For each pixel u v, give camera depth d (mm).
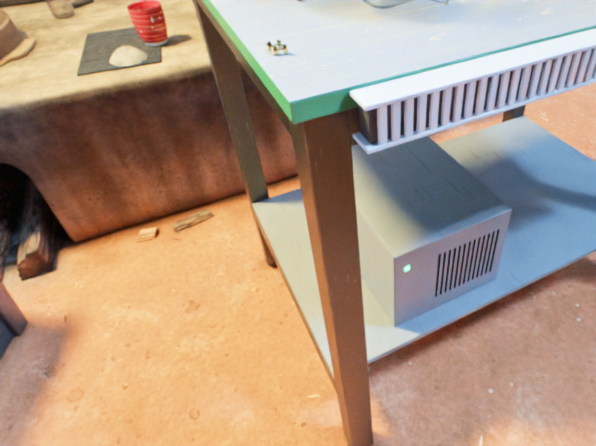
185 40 1284
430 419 900
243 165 986
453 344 1026
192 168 1320
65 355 1021
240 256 1243
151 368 993
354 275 524
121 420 908
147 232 1296
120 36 1304
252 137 957
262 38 446
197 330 1065
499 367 982
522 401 924
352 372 653
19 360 1014
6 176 1524
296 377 972
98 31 1350
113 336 1057
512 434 876
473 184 803
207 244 1281
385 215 745
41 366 1001
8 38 1209
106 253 1260
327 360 746
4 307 1011
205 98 1220
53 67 1156
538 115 1796
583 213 1008
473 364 988
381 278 765
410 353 1011
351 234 481
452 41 432
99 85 1090
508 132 1269
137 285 1172
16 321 1046
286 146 1430
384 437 875
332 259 489
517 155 1183
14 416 918
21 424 906
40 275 1202
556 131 1703
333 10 507
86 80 1095
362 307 570
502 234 783
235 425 897
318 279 550
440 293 798
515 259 908
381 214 747
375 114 357
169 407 927
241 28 468
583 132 1695
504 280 867
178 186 1334
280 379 969
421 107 372
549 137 1246
